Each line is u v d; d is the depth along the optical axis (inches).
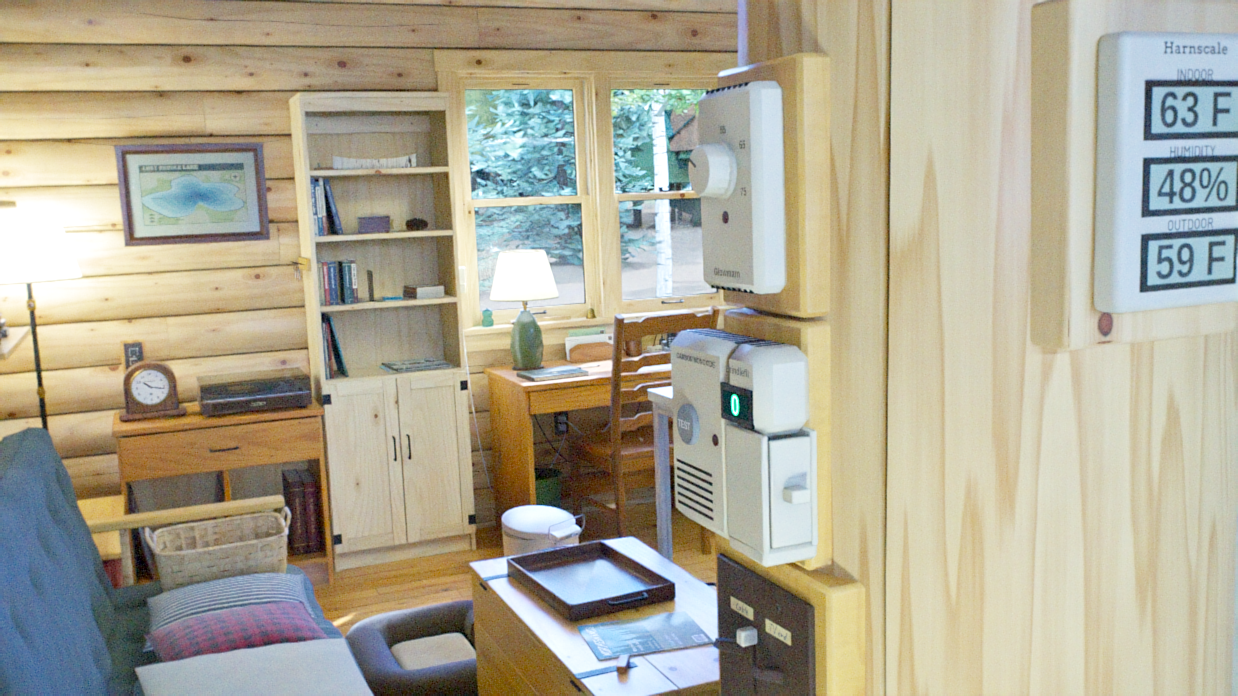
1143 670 25.84
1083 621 25.19
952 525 24.95
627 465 180.35
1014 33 23.44
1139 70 22.17
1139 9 22.96
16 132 171.96
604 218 209.23
